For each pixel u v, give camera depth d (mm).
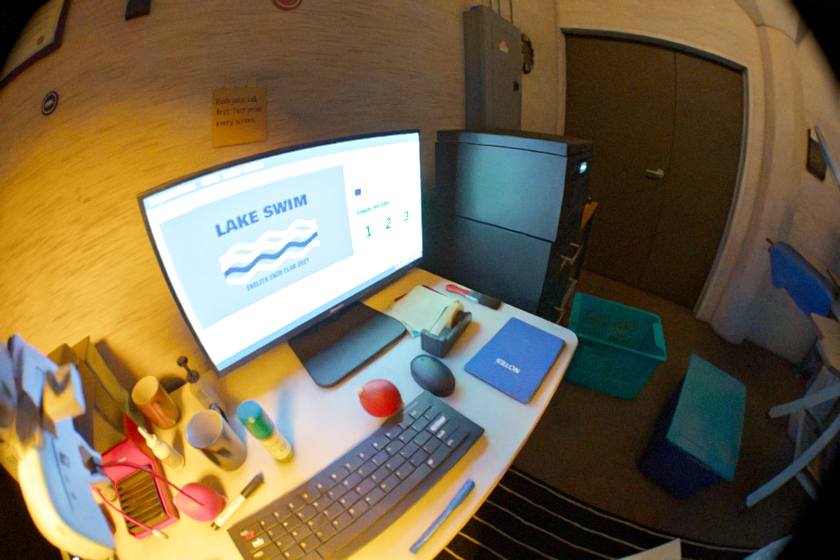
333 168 489
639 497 675
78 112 179
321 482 336
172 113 347
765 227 863
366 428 449
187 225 323
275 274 467
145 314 412
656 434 861
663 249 1724
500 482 901
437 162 799
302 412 472
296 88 525
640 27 1043
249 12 356
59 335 231
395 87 728
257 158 377
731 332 1223
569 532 648
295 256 488
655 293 1883
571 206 711
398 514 300
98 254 303
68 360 175
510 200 697
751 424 646
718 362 1140
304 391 517
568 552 573
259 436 321
